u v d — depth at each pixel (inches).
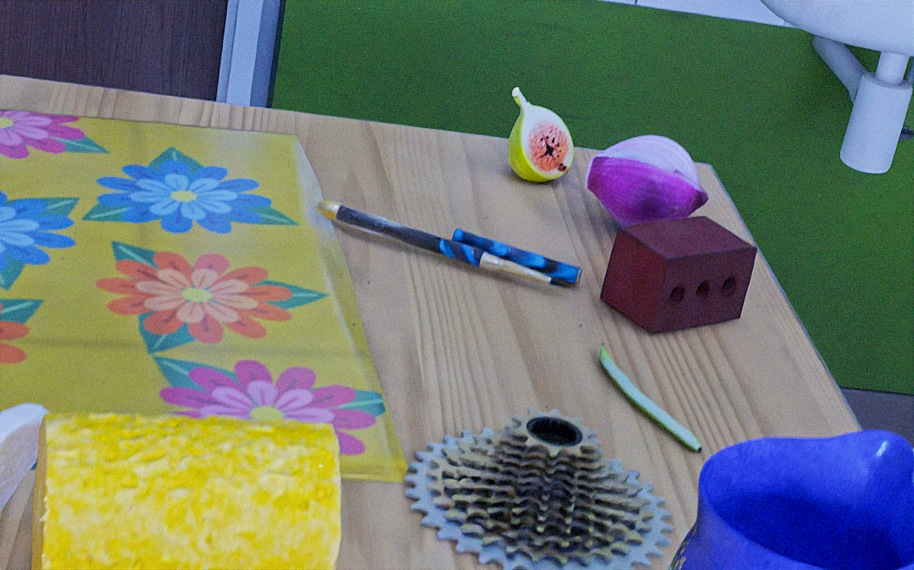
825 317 100.83
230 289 42.07
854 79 87.25
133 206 45.22
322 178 49.26
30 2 91.96
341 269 44.22
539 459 35.06
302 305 41.98
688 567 28.67
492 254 46.12
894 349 102.20
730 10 92.08
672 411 40.76
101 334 39.10
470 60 92.14
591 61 92.82
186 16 93.10
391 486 35.91
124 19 92.84
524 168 51.08
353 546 33.81
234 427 30.59
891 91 83.54
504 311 43.85
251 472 29.79
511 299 44.52
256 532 29.55
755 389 42.44
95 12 92.52
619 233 44.44
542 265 45.78
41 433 31.02
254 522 29.53
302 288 42.76
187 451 29.82
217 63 94.36
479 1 90.83
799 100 94.94
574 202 50.85
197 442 30.01
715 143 95.53
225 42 92.68
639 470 38.15
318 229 45.91
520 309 44.10
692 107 94.50
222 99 94.00
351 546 33.80
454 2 90.72
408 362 40.67
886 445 30.58
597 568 34.36
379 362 40.43
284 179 48.38
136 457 29.52
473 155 52.73
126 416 30.92
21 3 91.94
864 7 76.87
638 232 44.32
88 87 52.27
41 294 40.25
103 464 29.29
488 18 91.26
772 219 97.83
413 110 93.01
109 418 30.34
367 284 43.87
